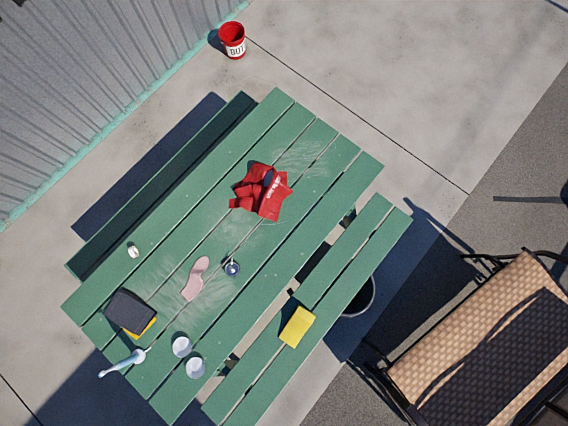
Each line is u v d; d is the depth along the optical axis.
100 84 2.051
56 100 1.905
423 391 1.419
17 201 2.136
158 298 1.302
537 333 1.497
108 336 1.268
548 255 1.510
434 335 1.478
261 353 1.507
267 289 1.303
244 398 1.458
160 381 1.221
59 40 1.680
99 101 2.156
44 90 1.808
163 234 1.373
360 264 1.607
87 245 1.662
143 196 1.727
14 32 1.510
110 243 1.662
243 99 1.874
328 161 1.447
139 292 1.310
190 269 1.331
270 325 1.539
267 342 1.519
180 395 1.207
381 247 1.627
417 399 1.411
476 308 1.498
